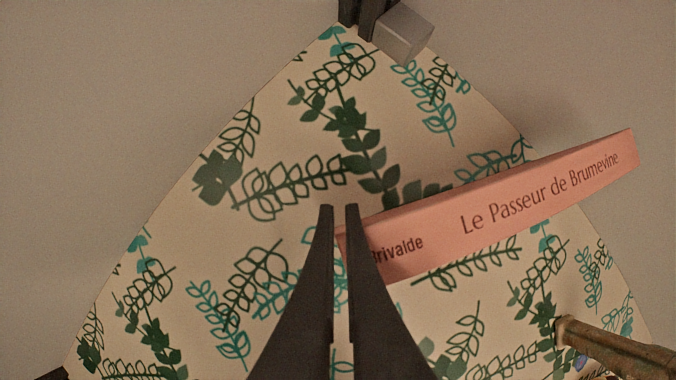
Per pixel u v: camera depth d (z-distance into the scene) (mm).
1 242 84
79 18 68
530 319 229
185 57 141
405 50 221
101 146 129
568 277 233
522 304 230
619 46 98
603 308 230
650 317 211
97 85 101
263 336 225
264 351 58
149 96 139
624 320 228
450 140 242
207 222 232
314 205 235
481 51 202
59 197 117
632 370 109
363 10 208
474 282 232
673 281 151
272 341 60
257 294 228
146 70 123
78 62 82
